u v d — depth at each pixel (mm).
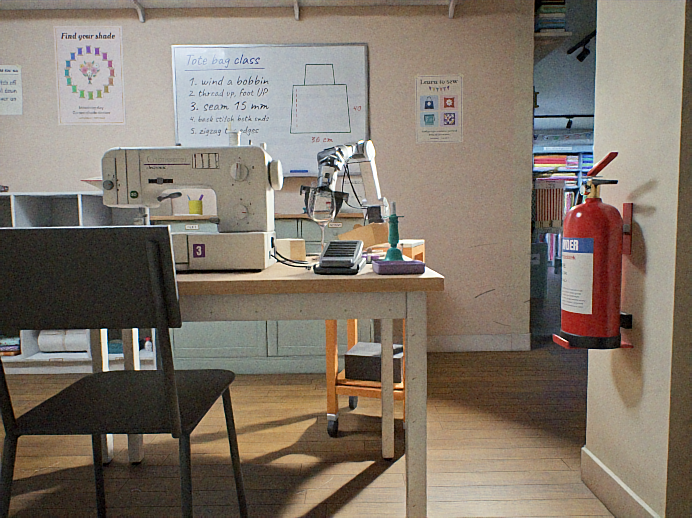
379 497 1460
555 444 1787
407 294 947
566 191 8759
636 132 1245
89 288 841
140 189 1082
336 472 1610
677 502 1153
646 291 1214
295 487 1522
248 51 2918
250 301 951
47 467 1669
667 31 1121
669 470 1146
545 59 4885
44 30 2911
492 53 2943
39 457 1745
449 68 2948
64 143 2965
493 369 2700
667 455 1143
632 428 1282
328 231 2617
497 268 3048
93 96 2941
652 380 1195
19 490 1528
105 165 1075
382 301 953
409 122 2972
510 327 3079
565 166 8491
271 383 2517
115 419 949
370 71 2945
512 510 1384
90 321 858
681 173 1091
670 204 1120
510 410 2113
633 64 1254
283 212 3009
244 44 2911
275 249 1191
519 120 2976
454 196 3010
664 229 1142
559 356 2937
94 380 1192
